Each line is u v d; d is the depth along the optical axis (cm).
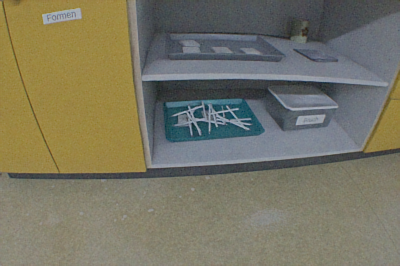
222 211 80.0
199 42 93.0
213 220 76.8
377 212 75.9
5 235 62.1
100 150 73.1
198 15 108.1
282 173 95.9
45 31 48.1
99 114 65.0
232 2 105.5
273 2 106.6
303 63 79.1
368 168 97.6
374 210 76.9
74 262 59.9
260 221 76.4
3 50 48.2
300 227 73.7
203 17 109.0
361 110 90.8
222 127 101.9
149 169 89.0
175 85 130.5
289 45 100.9
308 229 72.8
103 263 61.2
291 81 136.7
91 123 66.4
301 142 95.1
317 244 67.6
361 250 63.3
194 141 93.8
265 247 68.0
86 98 61.3
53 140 68.4
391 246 62.2
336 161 101.4
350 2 86.9
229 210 80.4
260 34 116.2
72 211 75.6
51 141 68.5
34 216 71.2
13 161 71.6
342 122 105.2
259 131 95.7
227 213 79.3
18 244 60.7
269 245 68.6
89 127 67.2
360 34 85.1
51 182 85.8
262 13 110.0
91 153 73.4
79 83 58.2
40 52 51.0
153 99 102.3
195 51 78.0
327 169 97.7
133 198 83.1
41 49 50.6
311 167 98.9
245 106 114.9
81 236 67.9
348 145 94.0
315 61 82.9
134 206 80.2
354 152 99.5
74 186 85.4
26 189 81.0
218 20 110.6
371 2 73.7
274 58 75.5
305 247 67.1
